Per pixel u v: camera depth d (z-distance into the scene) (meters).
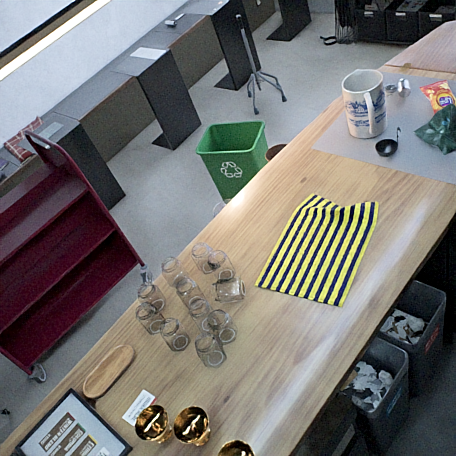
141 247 3.398
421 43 2.279
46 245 2.823
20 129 4.105
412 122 1.940
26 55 0.839
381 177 1.797
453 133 1.812
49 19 0.862
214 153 2.998
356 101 1.838
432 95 1.943
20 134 3.966
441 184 1.688
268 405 1.361
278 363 1.436
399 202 1.693
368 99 1.784
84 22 4.209
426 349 1.957
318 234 1.707
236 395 1.411
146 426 1.382
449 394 2.143
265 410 1.355
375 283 1.511
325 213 1.739
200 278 1.749
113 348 1.643
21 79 3.981
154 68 3.653
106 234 2.783
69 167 2.642
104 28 4.358
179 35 4.406
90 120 4.013
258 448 1.293
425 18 3.694
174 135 4.000
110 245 3.138
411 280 1.507
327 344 1.427
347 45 4.292
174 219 3.483
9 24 3.784
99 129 4.100
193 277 1.762
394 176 1.780
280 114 3.923
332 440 1.532
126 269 3.000
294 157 2.025
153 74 3.663
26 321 2.914
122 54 4.523
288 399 1.355
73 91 4.324
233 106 4.218
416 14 3.723
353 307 1.480
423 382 2.129
